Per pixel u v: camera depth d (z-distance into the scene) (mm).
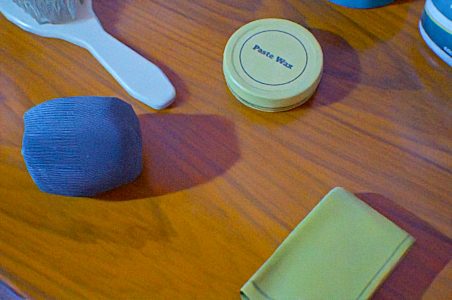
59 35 564
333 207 470
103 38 559
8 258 479
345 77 549
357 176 507
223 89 545
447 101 537
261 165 512
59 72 554
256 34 544
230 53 535
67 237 486
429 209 494
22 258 479
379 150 517
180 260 477
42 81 550
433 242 482
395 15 579
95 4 587
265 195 500
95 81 549
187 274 473
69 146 456
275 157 515
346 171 509
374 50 561
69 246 483
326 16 579
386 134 524
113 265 476
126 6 586
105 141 461
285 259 457
